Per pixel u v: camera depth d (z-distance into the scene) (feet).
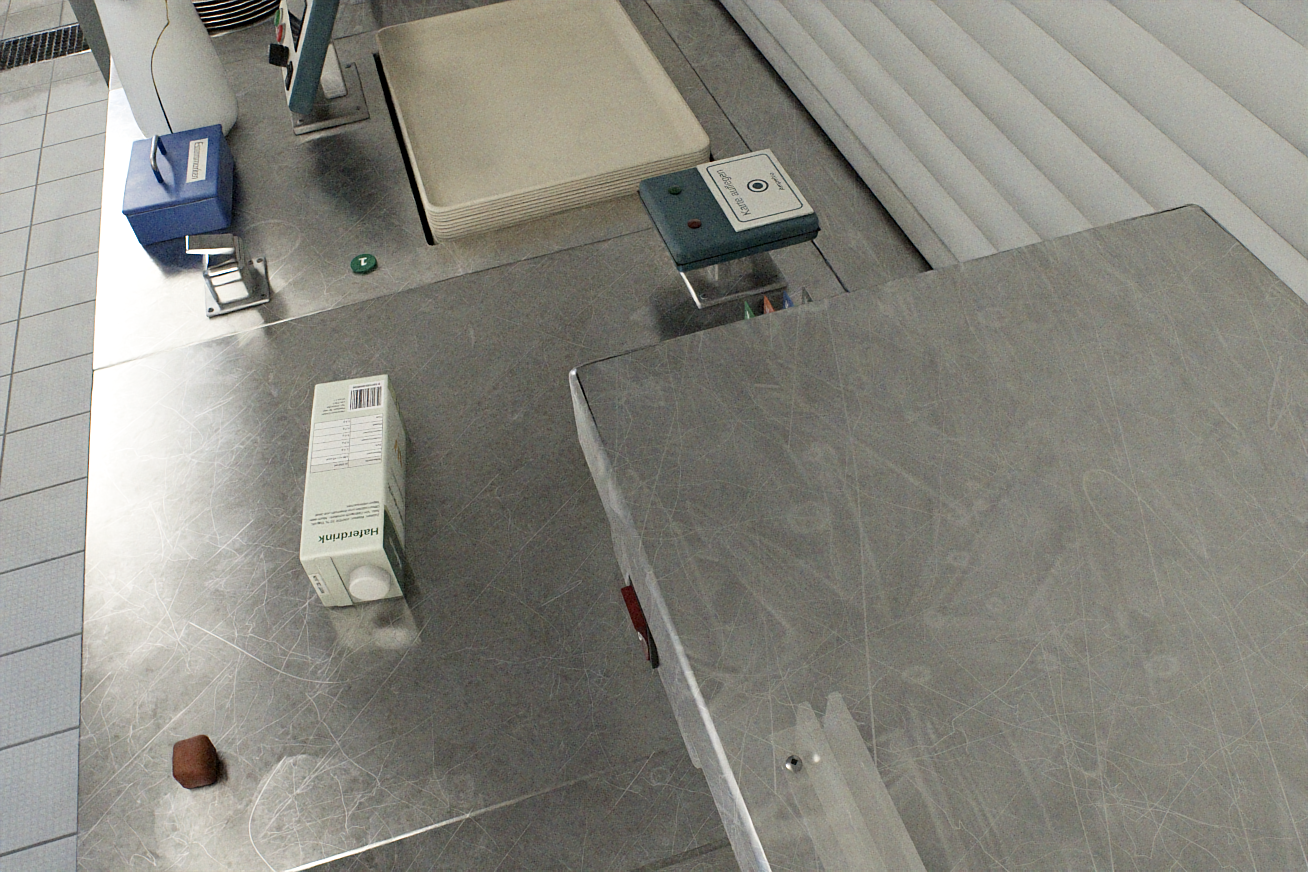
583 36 4.823
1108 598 1.217
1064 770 1.088
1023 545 1.273
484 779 2.599
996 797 1.074
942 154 3.405
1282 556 1.239
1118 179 2.608
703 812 2.514
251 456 3.340
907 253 3.791
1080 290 1.558
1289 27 1.973
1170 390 1.420
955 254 3.518
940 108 3.333
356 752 2.664
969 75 3.115
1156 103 2.385
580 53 4.724
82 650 2.905
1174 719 1.116
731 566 1.279
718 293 3.670
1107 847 1.033
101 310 3.856
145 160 4.177
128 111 4.770
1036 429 1.389
